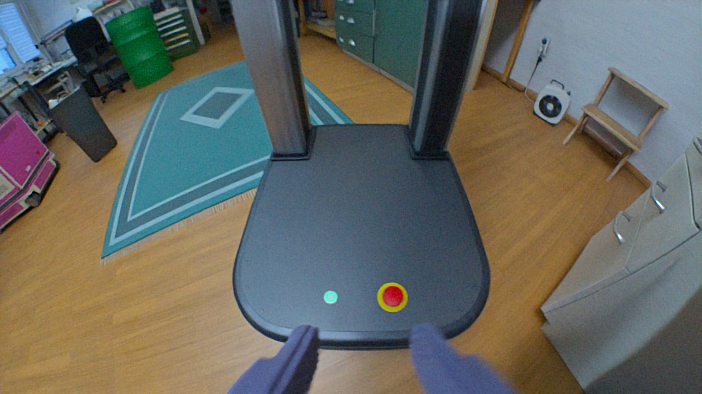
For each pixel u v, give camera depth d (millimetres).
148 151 1060
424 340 85
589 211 726
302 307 325
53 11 1244
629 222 365
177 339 482
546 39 1071
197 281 603
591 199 768
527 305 530
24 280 477
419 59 443
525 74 1379
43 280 506
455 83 386
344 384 443
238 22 297
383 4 1095
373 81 1453
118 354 415
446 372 58
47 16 1215
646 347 196
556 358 416
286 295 337
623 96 793
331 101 1262
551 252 629
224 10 5177
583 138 1090
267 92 408
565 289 435
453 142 1009
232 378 436
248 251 387
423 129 476
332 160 536
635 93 717
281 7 305
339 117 1143
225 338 502
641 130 754
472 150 972
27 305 410
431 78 384
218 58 2218
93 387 325
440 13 294
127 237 688
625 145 879
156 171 938
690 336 117
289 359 69
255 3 277
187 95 1536
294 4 3405
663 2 352
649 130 706
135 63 1724
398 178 494
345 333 301
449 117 448
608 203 747
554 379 381
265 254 383
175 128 1196
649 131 708
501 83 1540
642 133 681
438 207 442
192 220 750
